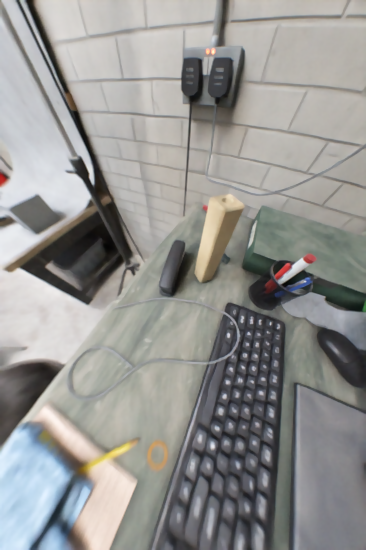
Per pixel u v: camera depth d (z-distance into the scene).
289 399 0.208
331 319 0.283
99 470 0.158
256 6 0.213
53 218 0.610
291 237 0.331
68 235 0.699
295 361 0.239
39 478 0.136
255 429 0.172
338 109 0.259
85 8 0.289
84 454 0.165
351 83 0.230
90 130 0.537
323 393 0.212
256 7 0.214
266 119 0.318
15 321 0.941
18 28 0.343
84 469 0.153
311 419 0.185
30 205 0.515
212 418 0.185
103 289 1.117
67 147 0.326
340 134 0.283
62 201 0.726
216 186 0.510
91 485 0.148
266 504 0.135
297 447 0.170
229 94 0.289
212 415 0.187
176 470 0.156
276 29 0.222
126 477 0.156
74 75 0.406
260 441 0.169
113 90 0.399
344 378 0.223
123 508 0.142
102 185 0.775
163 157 0.507
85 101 0.456
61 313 0.991
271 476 0.150
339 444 0.170
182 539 0.126
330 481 0.151
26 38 0.354
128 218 0.924
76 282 0.967
